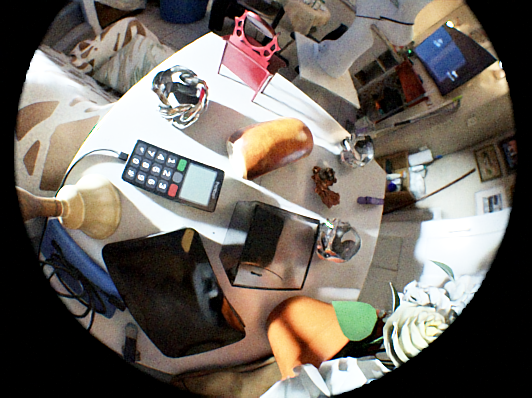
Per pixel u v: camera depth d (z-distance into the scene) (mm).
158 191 147
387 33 338
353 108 2044
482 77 383
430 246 531
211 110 215
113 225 116
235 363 104
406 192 989
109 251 93
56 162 123
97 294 68
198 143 195
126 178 134
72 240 81
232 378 69
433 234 544
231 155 194
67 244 70
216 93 226
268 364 104
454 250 372
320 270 215
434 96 901
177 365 70
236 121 227
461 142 724
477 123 513
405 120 1099
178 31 1198
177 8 1029
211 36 255
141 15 1047
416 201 979
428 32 1085
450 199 722
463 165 699
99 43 373
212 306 119
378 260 813
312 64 548
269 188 220
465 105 567
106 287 80
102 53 409
